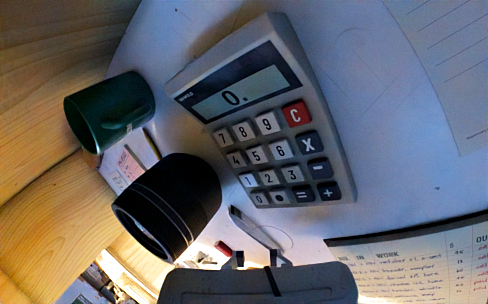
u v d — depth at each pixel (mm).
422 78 120
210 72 154
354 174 191
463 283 174
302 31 144
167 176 223
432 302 219
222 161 269
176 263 563
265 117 173
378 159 171
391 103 142
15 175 306
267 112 172
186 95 181
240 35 127
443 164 142
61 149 431
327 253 278
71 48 175
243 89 162
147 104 221
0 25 81
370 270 239
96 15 160
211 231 404
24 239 372
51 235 431
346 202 190
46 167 442
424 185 160
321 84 161
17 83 144
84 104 188
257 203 241
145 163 378
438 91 117
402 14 104
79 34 166
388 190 182
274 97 163
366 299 285
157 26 198
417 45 110
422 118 134
